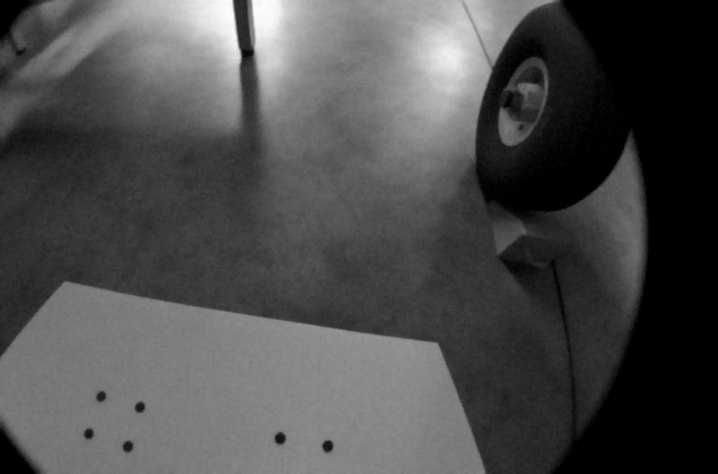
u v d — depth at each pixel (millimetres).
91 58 859
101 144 640
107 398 307
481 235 516
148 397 310
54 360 326
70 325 349
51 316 354
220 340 344
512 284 466
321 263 487
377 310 446
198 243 506
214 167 599
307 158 613
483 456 340
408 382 320
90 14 1074
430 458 280
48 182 582
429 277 474
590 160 329
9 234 514
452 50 877
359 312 444
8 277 467
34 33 1032
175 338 345
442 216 537
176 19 989
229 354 336
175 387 316
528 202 432
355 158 614
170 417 300
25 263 482
